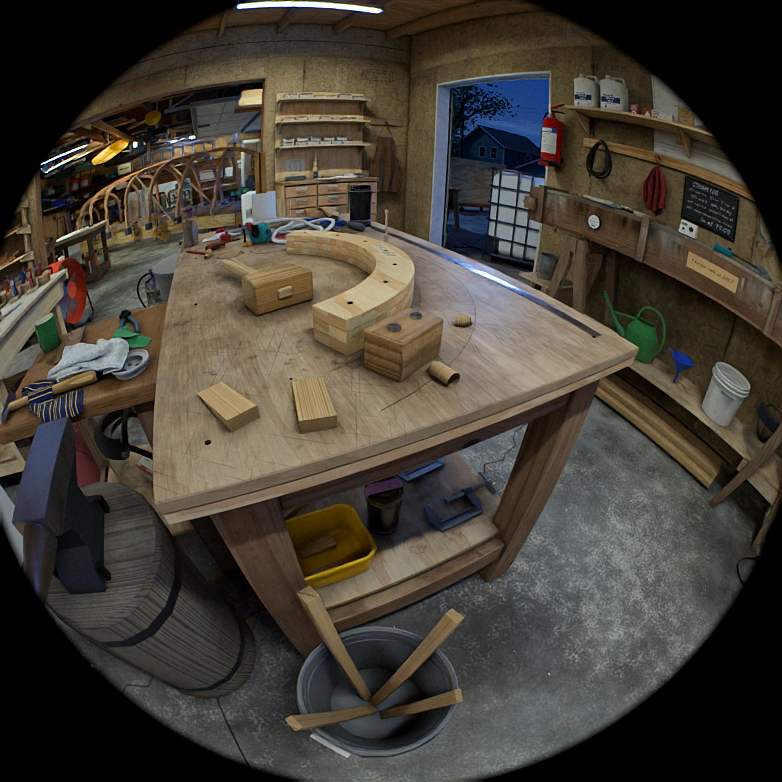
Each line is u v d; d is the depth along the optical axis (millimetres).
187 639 519
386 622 951
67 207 6121
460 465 1162
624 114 1274
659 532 1143
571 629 875
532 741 552
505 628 915
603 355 567
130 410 1001
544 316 687
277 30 2167
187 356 521
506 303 730
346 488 482
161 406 416
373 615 802
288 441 381
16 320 928
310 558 861
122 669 619
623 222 1479
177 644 489
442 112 2988
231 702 651
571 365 532
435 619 960
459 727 635
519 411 488
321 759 533
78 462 1154
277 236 1208
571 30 1301
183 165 7766
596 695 639
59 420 475
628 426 1733
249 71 2380
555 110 1792
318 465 365
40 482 353
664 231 1275
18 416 497
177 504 306
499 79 2211
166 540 545
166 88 2073
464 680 774
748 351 1219
